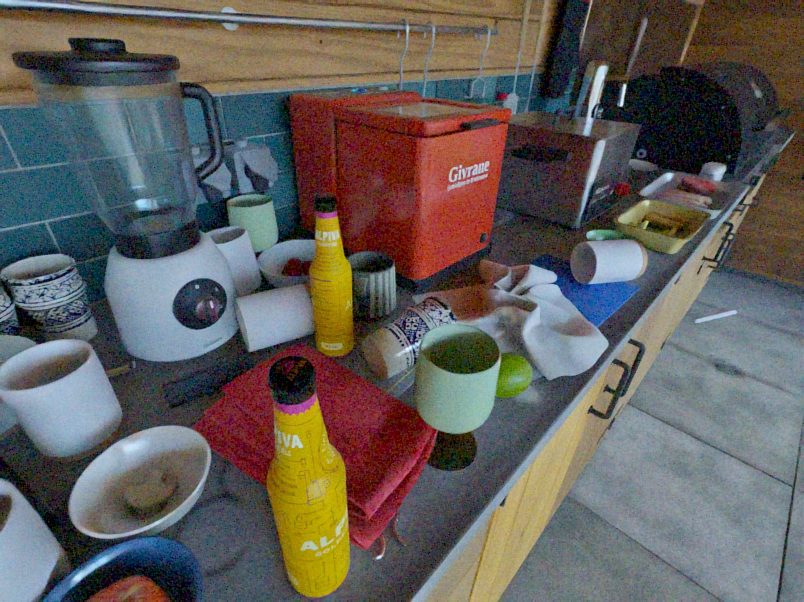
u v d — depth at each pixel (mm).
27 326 654
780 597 1182
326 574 321
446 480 434
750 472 1516
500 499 445
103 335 628
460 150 649
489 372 370
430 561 366
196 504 406
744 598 1176
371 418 478
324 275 515
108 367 568
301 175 823
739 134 1374
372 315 656
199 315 535
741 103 1405
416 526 392
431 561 366
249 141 782
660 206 1074
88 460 446
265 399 498
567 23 1341
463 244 769
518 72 1352
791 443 1632
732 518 1368
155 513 391
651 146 1553
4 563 281
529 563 1233
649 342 1305
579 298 738
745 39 2383
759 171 1916
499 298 669
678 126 1476
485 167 719
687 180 1275
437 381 375
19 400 387
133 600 307
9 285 535
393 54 958
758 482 1483
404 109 773
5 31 520
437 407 389
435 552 373
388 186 667
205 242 567
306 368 238
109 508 389
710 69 1509
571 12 1328
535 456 496
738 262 2787
